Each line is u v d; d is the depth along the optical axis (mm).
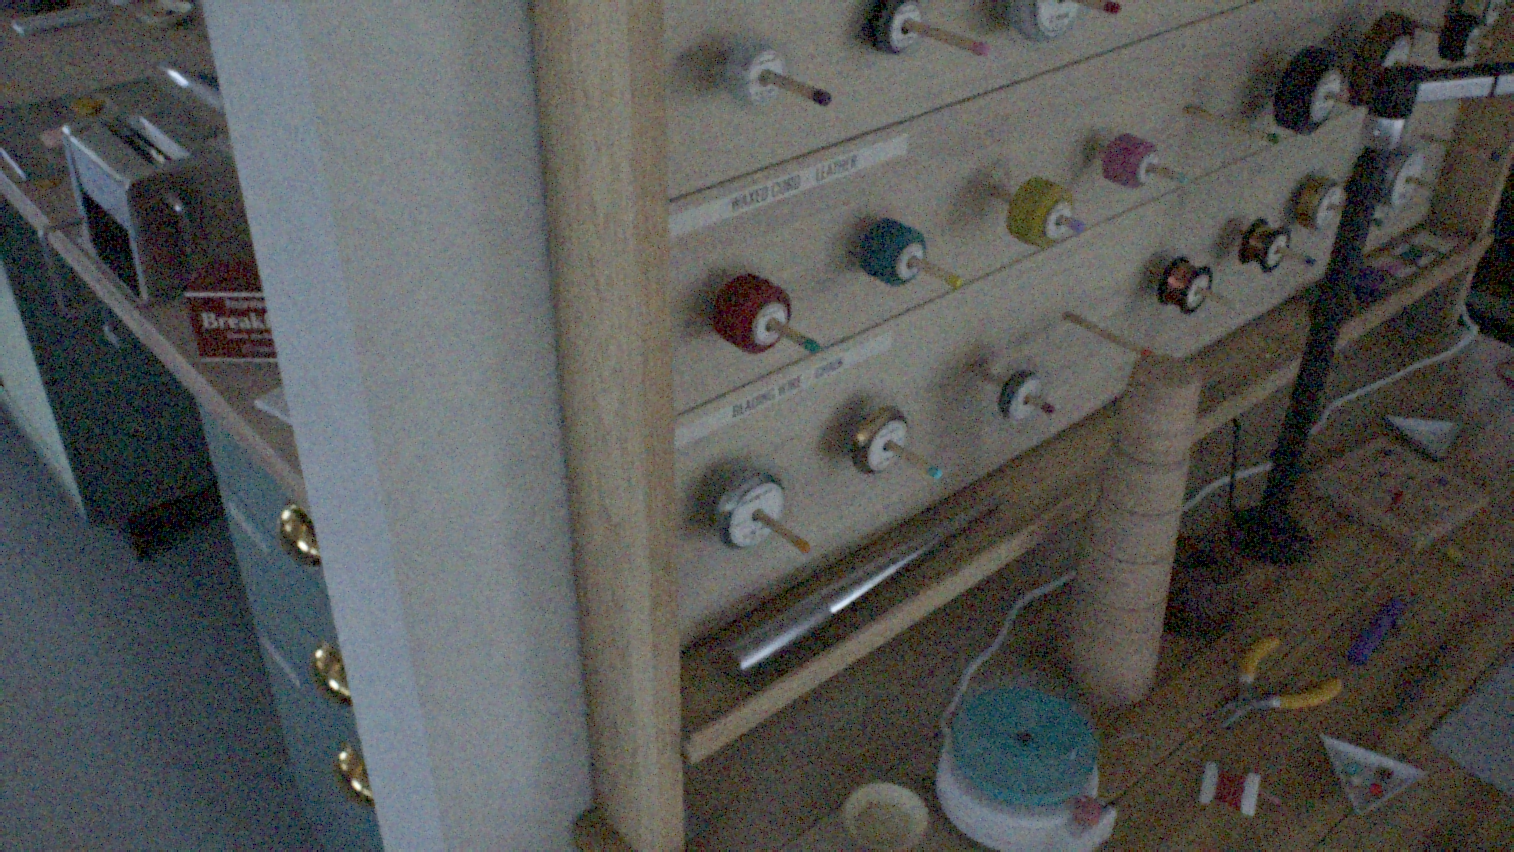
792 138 815
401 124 661
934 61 872
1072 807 968
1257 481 1369
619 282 705
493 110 693
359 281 684
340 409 755
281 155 682
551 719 940
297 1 600
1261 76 1170
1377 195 1080
